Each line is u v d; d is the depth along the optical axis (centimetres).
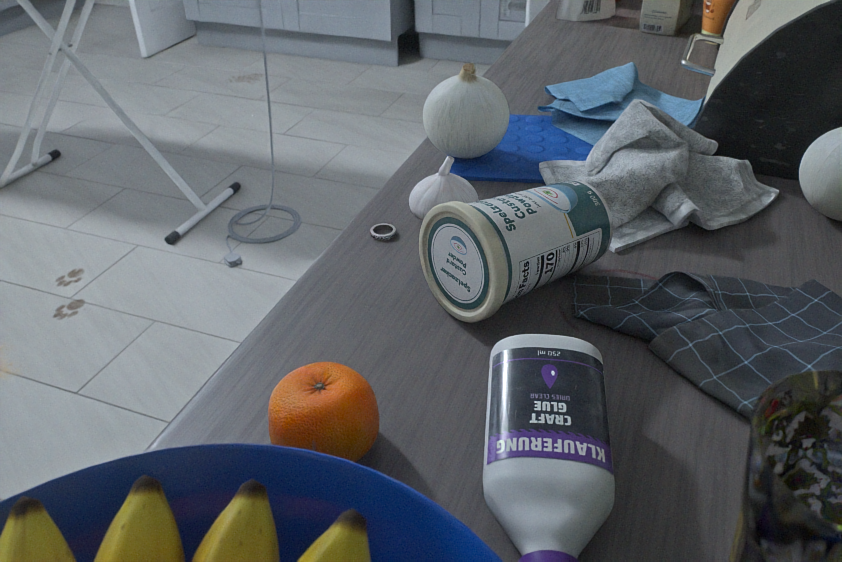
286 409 38.5
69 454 160.1
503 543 36.5
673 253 57.9
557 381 39.2
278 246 229.0
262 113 319.0
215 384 46.3
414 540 28.3
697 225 61.4
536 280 49.5
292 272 217.0
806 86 63.0
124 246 230.5
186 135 300.8
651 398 44.7
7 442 163.2
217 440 42.4
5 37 418.7
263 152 286.1
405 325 50.9
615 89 80.6
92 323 198.3
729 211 62.2
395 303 53.1
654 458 40.8
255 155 284.0
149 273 217.8
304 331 50.6
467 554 26.5
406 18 363.8
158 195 258.2
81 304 205.5
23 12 430.5
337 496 29.7
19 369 183.2
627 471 40.1
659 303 51.8
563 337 41.8
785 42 61.8
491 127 66.8
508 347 41.7
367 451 40.4
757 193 64.4
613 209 60.8
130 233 237.0
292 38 378.1
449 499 38.7
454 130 66.6
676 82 89.2
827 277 54.9
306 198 254.6
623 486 39.3
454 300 50.5
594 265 56.7
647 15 104.4
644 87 86.4
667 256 57.6
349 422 38.2
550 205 50.3
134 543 23.1
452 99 66.3
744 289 51.1
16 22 427.5
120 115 233.4
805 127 64.8
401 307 52.7
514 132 76.7
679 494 38.8
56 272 219.0
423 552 28.1
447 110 66.3
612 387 45.5
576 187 53.0
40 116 320.2
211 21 383.2
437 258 50.8
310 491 30.1
